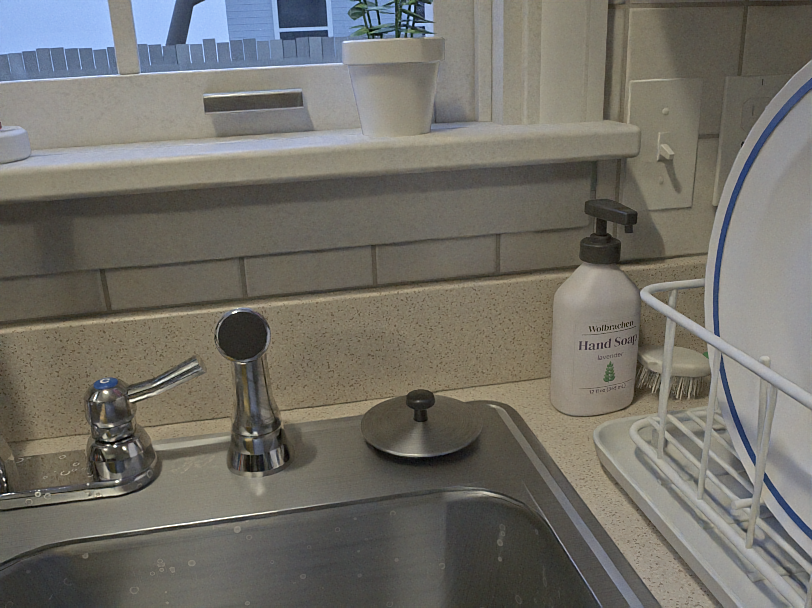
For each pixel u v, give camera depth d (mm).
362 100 549
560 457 542
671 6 595
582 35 575
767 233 407
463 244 628
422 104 547
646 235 659
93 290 581
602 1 569
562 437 569
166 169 507
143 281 586
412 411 581
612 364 584
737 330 428
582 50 579
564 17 568
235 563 490
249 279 602
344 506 498
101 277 580
